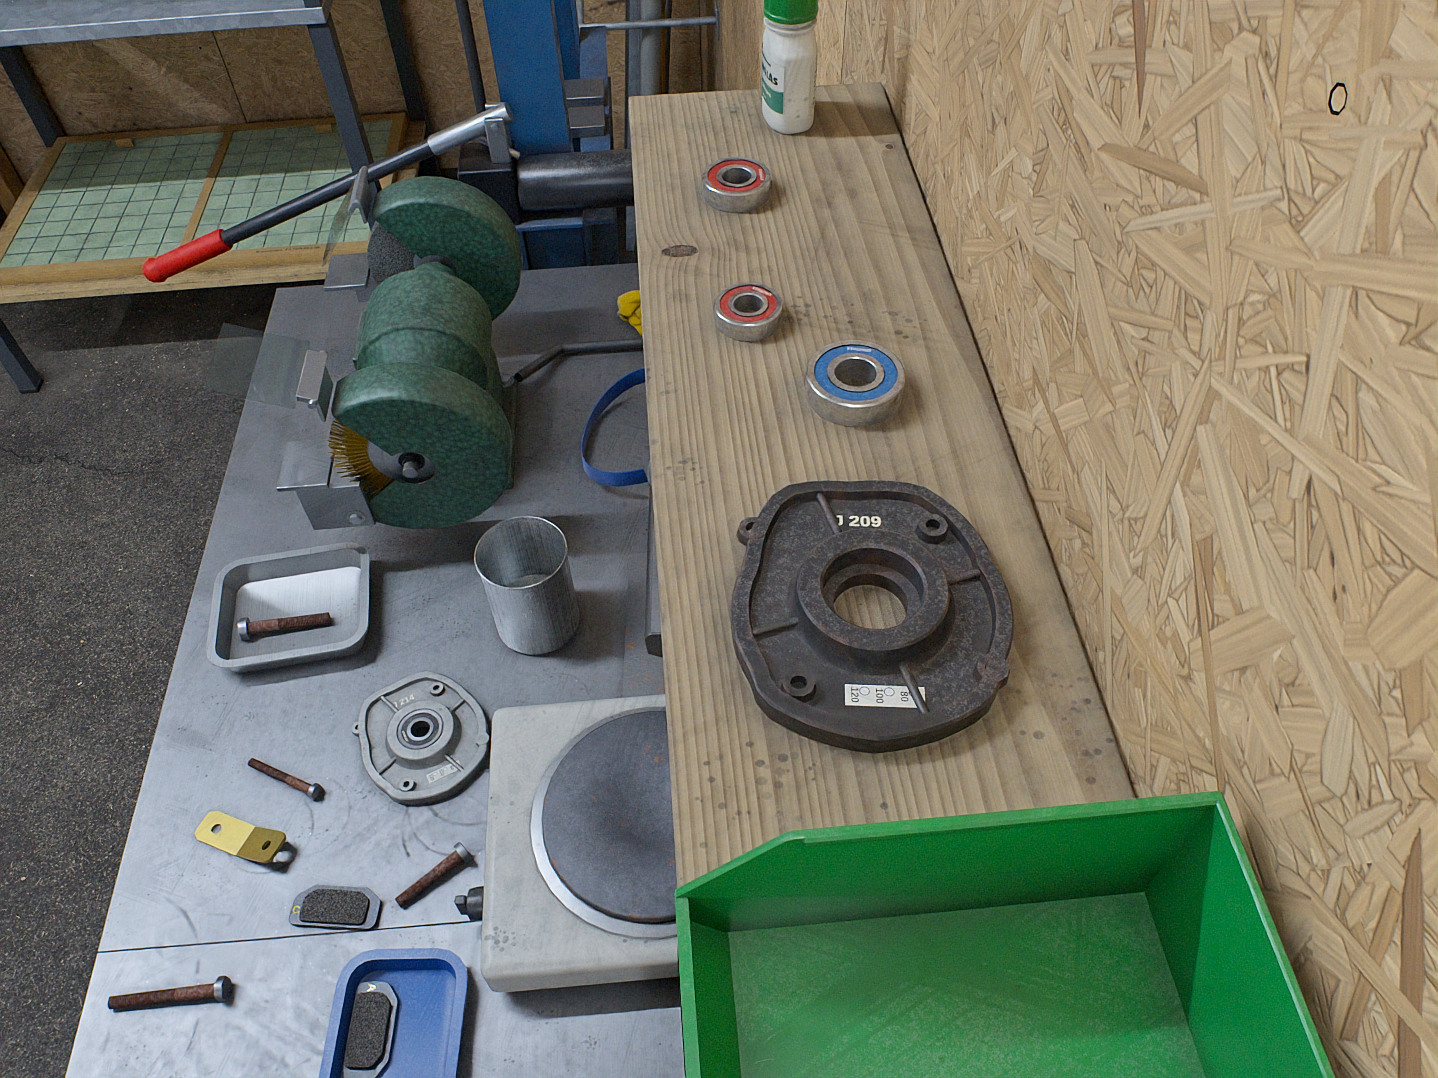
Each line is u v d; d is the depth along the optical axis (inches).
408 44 103.88
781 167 25.44
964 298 22.29
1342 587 10.26
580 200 54.78
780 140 26.18
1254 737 12.10
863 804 15.28
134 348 104.65
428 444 38.23
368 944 33.61
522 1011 32.29
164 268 56.60
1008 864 13.01
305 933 33.85
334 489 39.30
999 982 13.55
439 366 40.82
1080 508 16.83
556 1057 31.46
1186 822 12.50
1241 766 12.44
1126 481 15.03
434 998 32.40
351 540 43.93
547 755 35.04
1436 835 9.17
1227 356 12.05
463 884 34.79
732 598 17.03
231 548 43.76
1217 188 11.96
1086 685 16.44
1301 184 10.39
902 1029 13.22
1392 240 9.16
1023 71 17.75
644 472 43.80
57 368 103.03
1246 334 11.62
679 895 12.88
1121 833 12.57
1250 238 11.38
